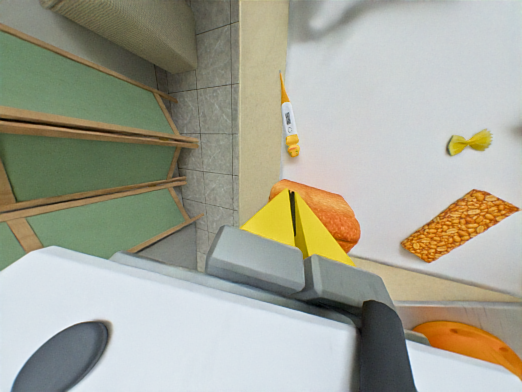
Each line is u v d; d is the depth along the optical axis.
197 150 1.192
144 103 0.870
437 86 0.165
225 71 0.925
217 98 0.997
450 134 0.172
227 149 1.078
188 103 1.101
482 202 0.167
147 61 0.996
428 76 0.166
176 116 1.180
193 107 1.093
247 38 0.229
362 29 0.176
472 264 0.196
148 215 0.977
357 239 0.129
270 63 0.226
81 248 0.684
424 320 0.231
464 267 0.200
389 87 0.181
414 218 0.207
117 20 0.628
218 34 0.881
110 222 0.804
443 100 0.167
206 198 1.303
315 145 0.231
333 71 0.198
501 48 0.143
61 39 0.667
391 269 0.239
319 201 0.170
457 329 0.208
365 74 0.186
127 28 0.670
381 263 0.241
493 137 0.160
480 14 0.142
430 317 0.227
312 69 0.206
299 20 0.197
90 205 0.764
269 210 0.058
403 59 0.170
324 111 0.214
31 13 0.592
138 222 0.914
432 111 0.172
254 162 0.283
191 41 0.911
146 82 1.009
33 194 0.593
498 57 0.145
